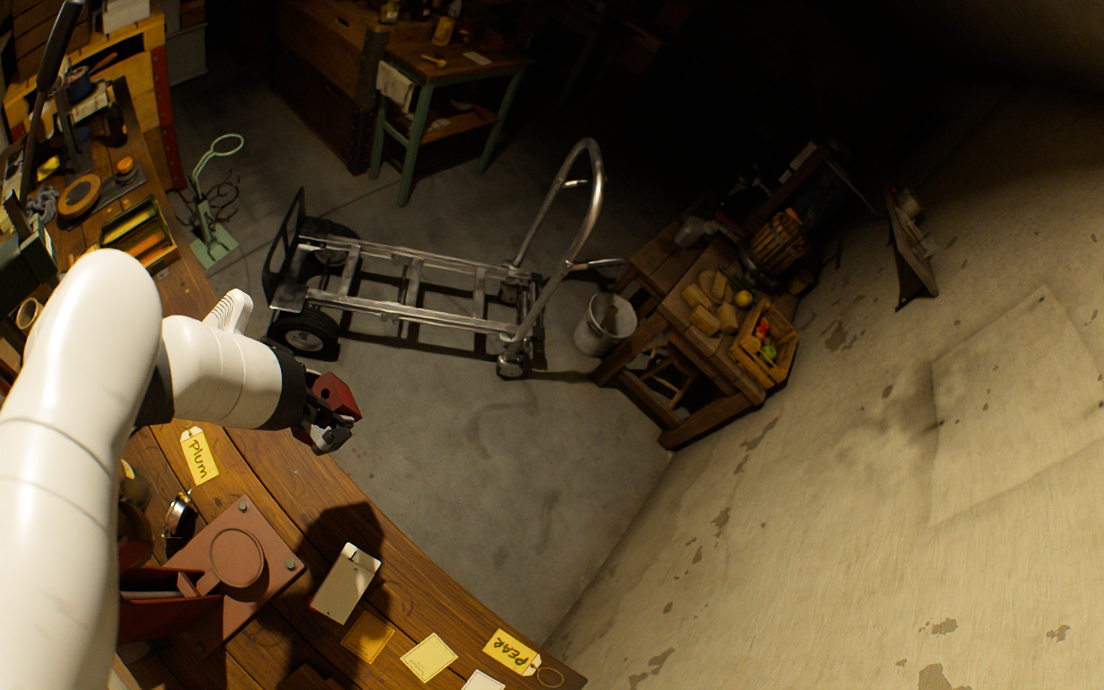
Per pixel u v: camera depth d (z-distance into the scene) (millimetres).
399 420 1510
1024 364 458
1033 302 495
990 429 471
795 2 3758
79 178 511
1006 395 472
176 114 1711
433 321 1509
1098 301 301
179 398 188
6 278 158
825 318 1553
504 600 1304
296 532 522
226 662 353
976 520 386
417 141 1730
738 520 1036
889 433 748
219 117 1845
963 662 231
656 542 1322
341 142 1950
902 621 380
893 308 1088
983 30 814
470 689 491
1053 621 143
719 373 1527
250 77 2119
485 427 1638
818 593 586
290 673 395
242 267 1516
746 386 1446
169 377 183
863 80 3846
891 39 2640
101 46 625
